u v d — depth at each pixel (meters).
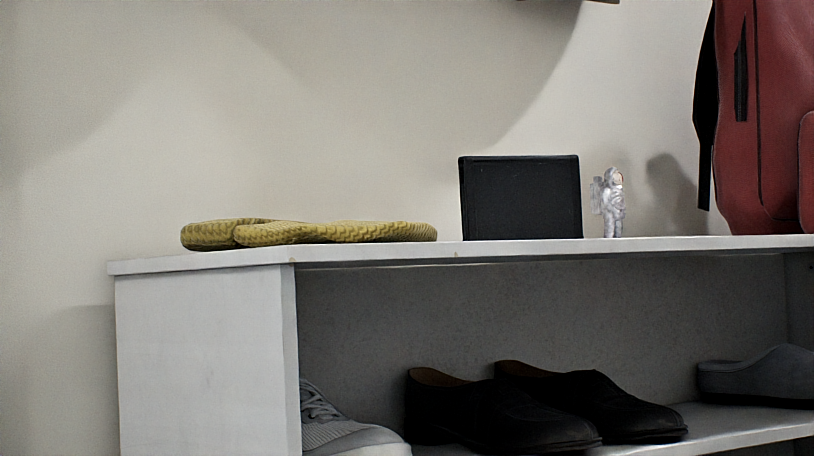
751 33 1.807
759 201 1.798
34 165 1.372
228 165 1.511
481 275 1.702
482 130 1.745
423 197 1.678
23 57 1.372
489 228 1.377
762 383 1.803
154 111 1.459
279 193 1.550
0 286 1.342
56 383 1.371
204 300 1.254
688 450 1.455
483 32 1.757
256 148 1.535
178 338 1.293
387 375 1.602
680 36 1.995
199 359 1.262
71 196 1.394
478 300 1.696
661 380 1.892
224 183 1.506
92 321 1.399
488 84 1.757
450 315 1.667
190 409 1.276
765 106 1.800
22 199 1.362
